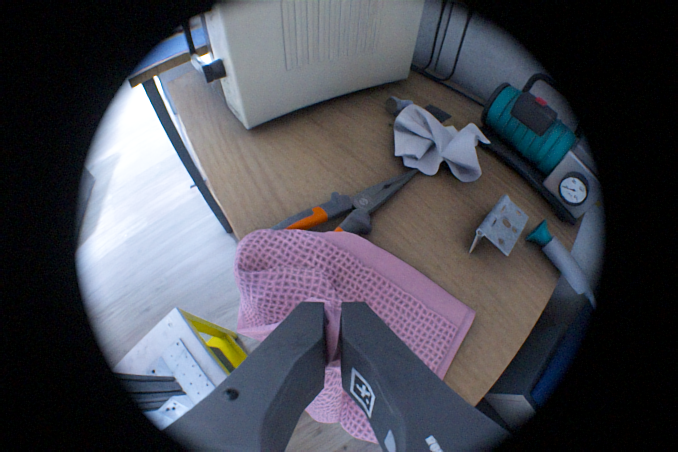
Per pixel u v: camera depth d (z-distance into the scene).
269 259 0.209
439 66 0.504
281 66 0.279
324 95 0.364
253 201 0.283
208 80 0.265
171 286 1.053
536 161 0.296
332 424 0.805
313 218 0.249
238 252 0.194
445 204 0.293
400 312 0.217
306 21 0.242
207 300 1.036
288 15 0.223
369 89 0.436
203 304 1.024
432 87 0.467
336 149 0.334
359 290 0.224
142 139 1.653
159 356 0.474
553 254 0.237
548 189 0.293
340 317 0.090
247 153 0.326
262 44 0.238
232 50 0.222
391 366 0.057
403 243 0.262
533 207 0.303
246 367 0.055
